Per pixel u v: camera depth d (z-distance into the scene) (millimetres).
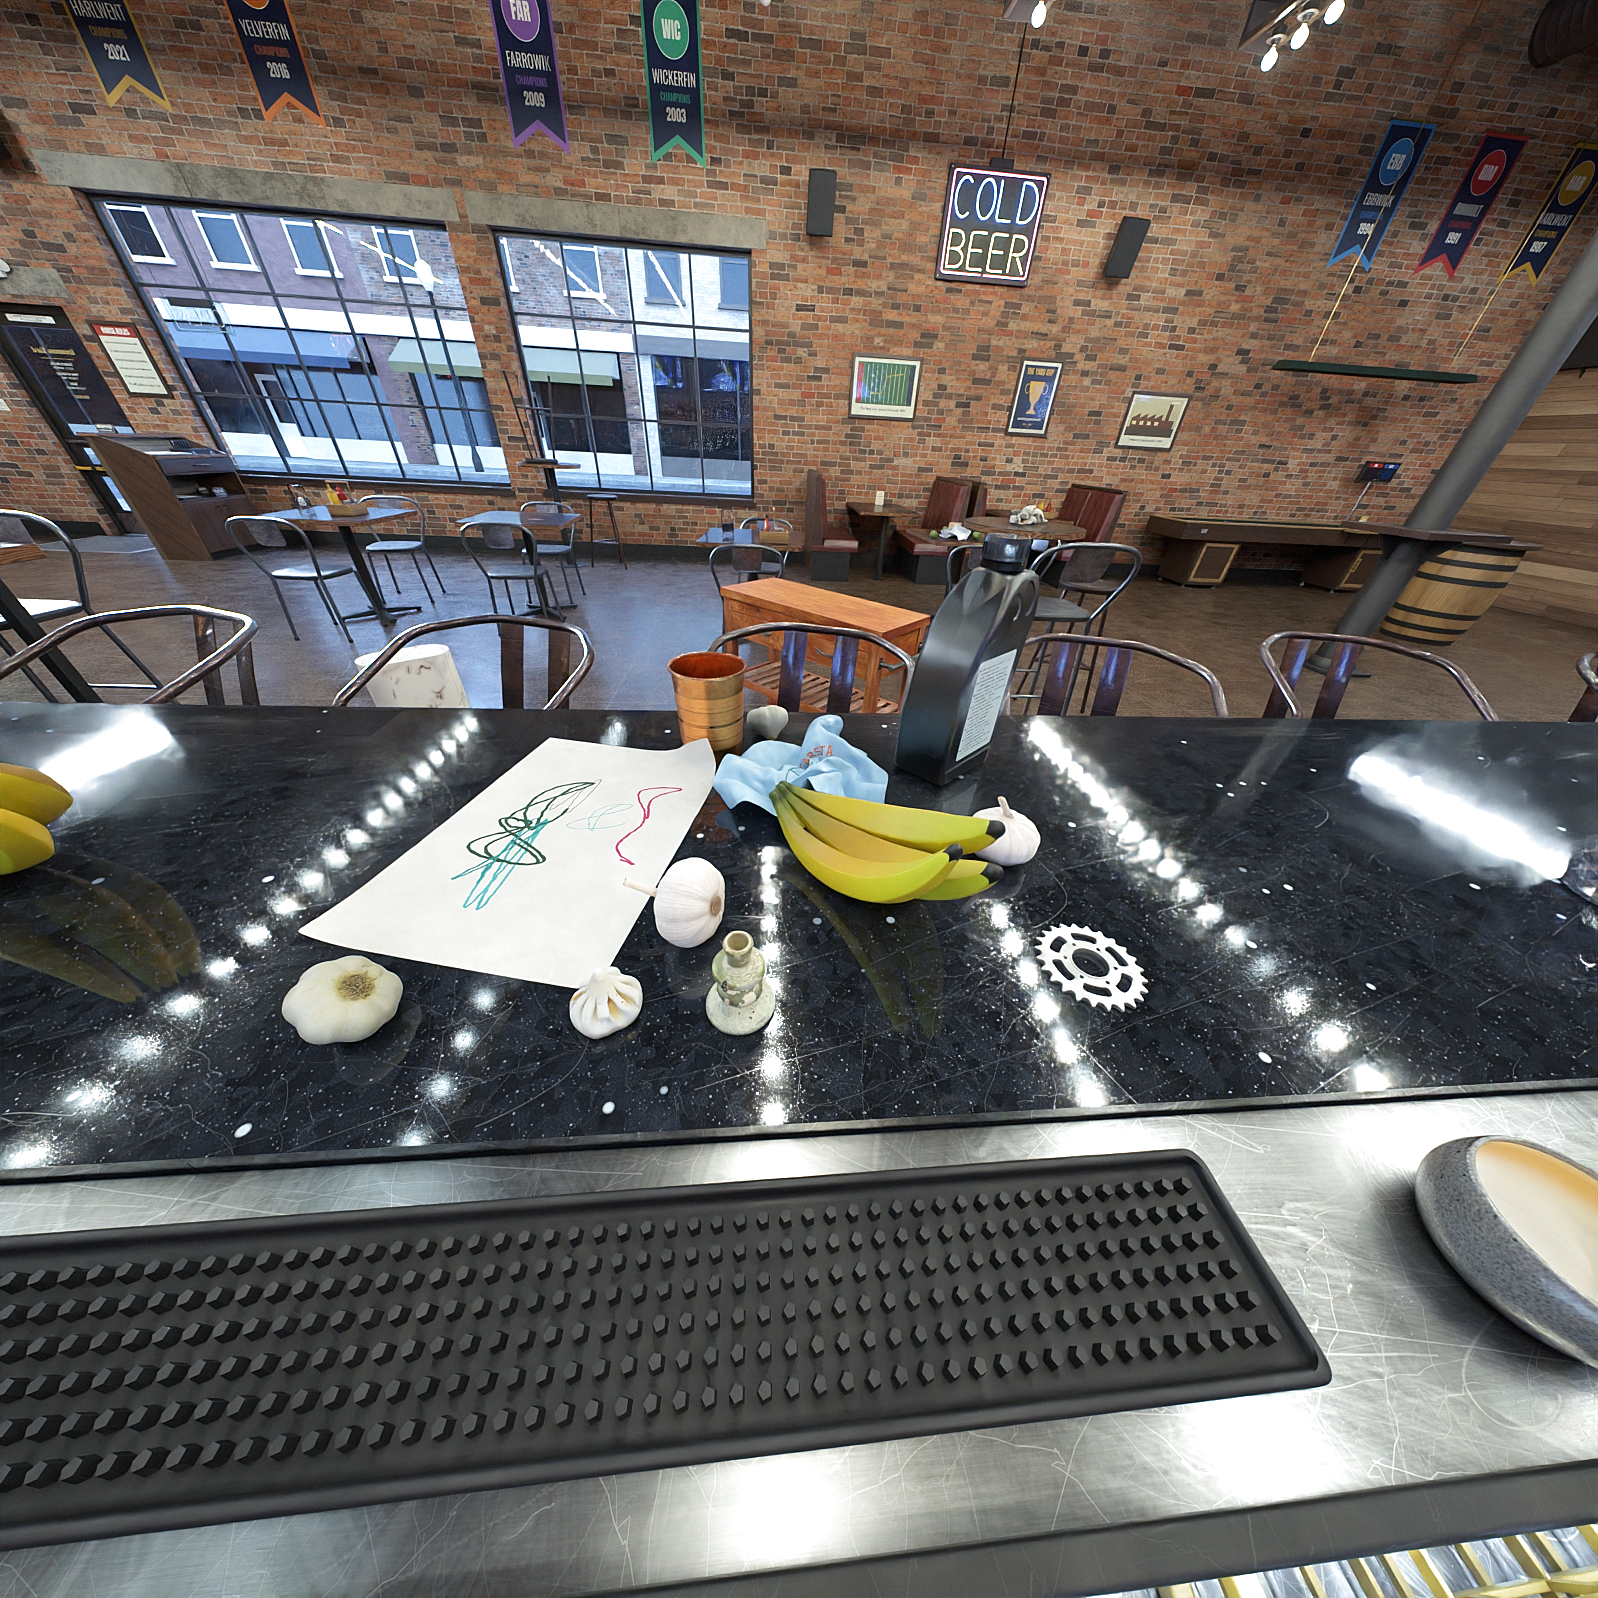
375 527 6590
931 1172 247
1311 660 4360
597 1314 208
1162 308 5867
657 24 4493
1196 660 4389
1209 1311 213
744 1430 185
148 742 526
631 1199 234
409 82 4590
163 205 4986
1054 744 620
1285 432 6682
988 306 5751
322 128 4706
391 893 373
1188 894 414
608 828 447
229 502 5763
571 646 3931
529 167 4927
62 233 4964
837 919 374
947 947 358
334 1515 169
